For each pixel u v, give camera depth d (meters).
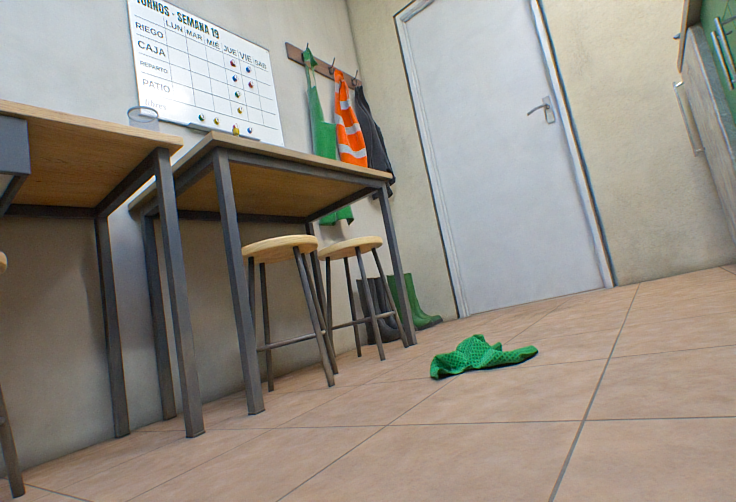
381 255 2.876
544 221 2.429
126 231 1.532
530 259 2.482
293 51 2.580
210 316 1.725
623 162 2.131
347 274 1.900
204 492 0.599
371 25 3.157
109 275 1.384
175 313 1.058
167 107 1.778
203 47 2.014
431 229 2.847
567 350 0.935
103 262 1.379
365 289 1.641
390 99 3.053
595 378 0.673
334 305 2.363
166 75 1.811
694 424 0.430
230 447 0.825
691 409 0.467
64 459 1.164
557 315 1.603
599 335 1.013
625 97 2.122
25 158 0.850
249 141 1.281
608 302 1.608
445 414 0.683
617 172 2.148
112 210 1.376
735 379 0.522
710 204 1.916
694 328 0.842
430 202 2.850
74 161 1.087
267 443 0.784
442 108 2.843
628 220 2.120
